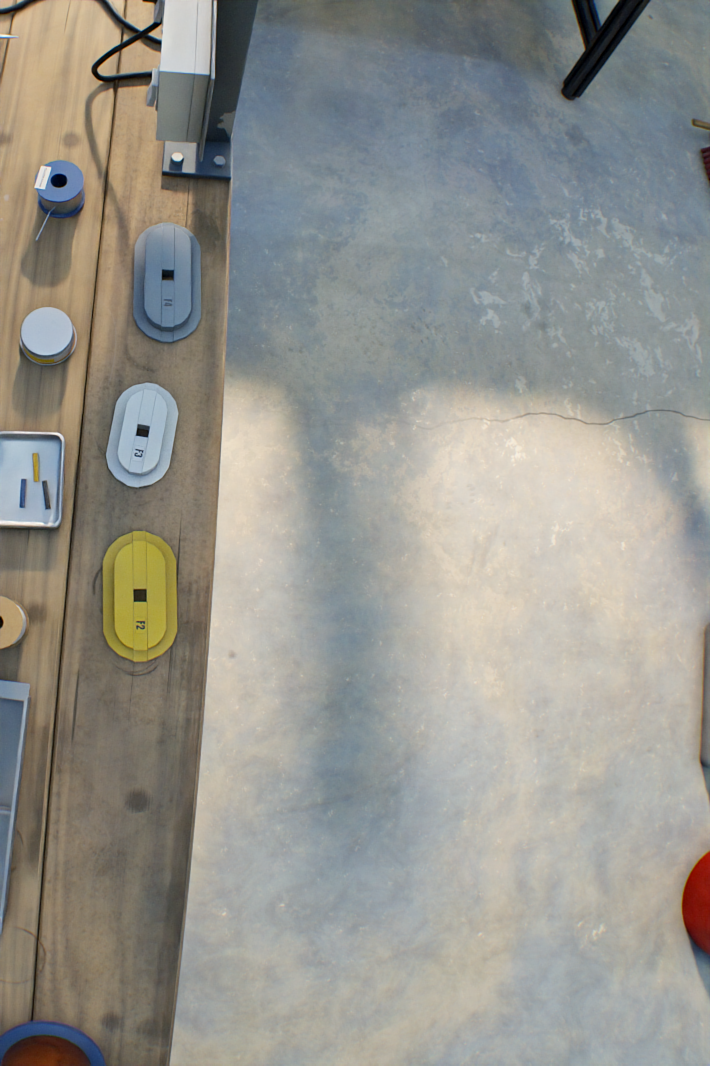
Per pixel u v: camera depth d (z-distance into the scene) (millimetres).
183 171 969
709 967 1416
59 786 788
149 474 874
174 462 882
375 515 1729
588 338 1846
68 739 802
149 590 827
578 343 1842
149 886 759
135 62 1027
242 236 1908
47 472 876
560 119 2029
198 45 728
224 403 1796
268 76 2040
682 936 1437
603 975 1420
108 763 796
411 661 1642
